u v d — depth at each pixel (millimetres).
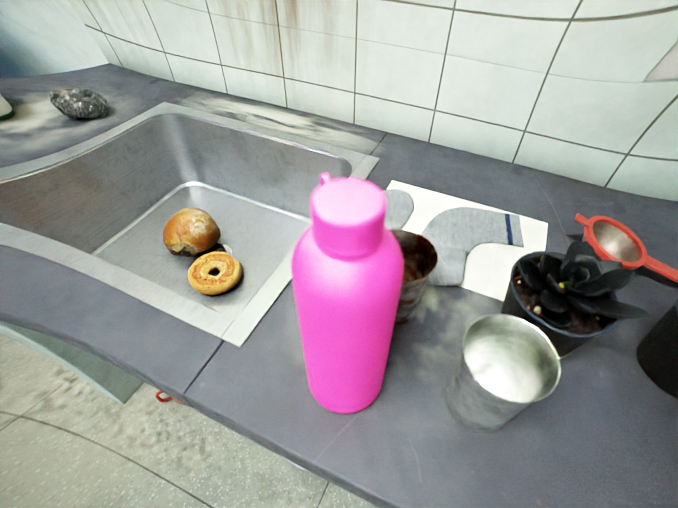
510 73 530
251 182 748
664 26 453
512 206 541
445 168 604
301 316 238
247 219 742
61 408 1137
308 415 328
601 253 425
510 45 506
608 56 477
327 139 656
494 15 491
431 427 324
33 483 1030
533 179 591
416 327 394
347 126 691
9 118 651
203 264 620
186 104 736
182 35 720
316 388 308
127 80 806
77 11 801
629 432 328
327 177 238
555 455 311
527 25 485
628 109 504
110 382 1058
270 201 761
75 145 613
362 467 301
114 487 1003
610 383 357
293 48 643
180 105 733
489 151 625
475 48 527
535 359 292
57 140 624
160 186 761
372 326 225
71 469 1037
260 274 645
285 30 626
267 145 666
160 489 994
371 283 200
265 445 332
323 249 196
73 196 607
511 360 320
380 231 194
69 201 604
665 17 450
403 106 634
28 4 868
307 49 634
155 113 701
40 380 1197
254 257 672
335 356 247
